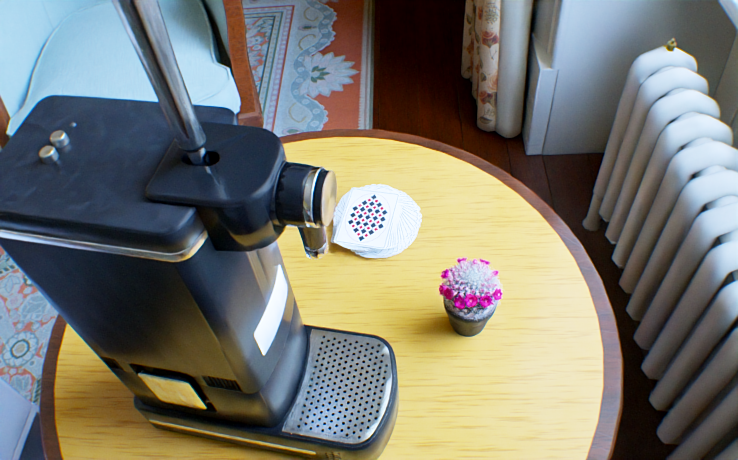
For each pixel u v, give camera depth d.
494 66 1.501
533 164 1.591
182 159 0.339
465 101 1.769
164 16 1.383
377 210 0.736
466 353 0.628
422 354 0.631
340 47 1.978
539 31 1.444
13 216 0.331
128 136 0.362
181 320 0.393
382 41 1.988
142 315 0.399
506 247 0.708
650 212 1.029
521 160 1.604
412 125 1.725
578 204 1.495
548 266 0.688
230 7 1.215
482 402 0.594
